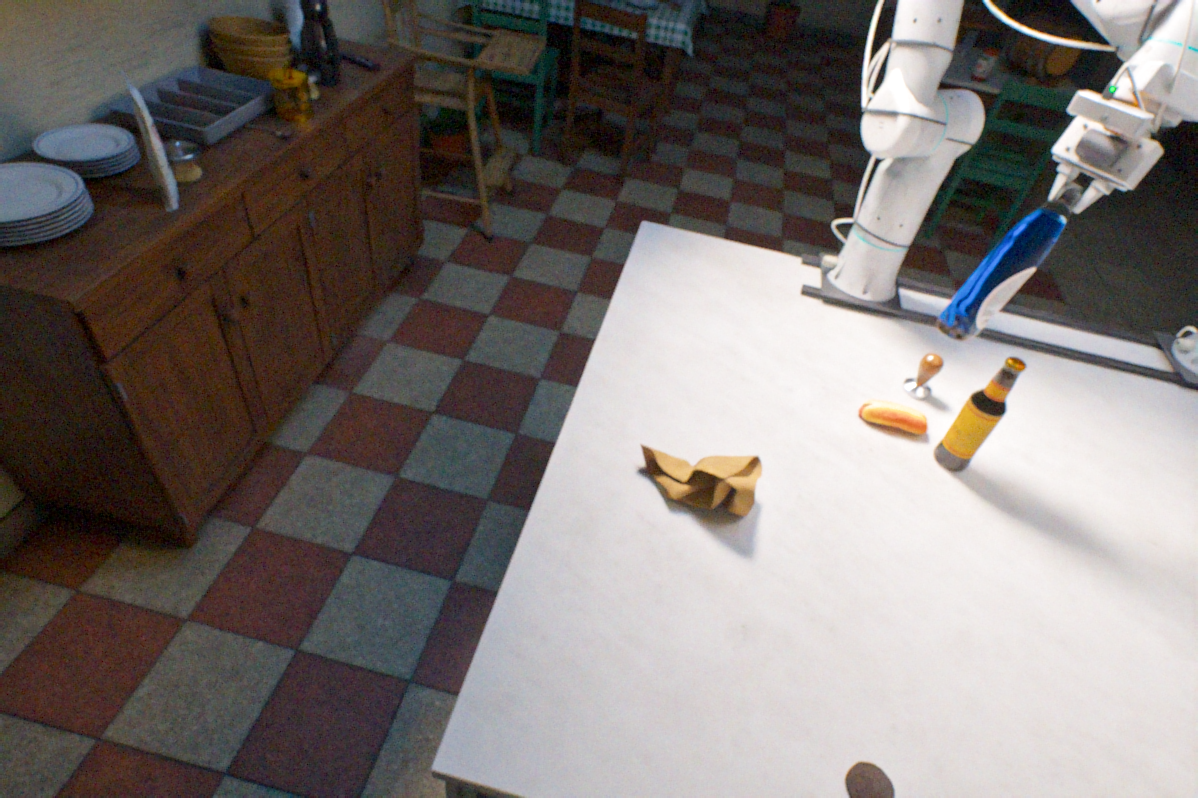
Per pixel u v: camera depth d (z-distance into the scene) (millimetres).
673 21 3587
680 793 759
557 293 2969
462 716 788
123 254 1359
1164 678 946
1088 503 1176
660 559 980
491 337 2699
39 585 1749
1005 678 913
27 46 1546
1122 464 1262
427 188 3481
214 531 1926
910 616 965
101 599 1743
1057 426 1317
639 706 824
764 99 5123
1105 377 1460
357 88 2097
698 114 4716
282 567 1874
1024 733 861
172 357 1557
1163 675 949
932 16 1163
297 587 1838
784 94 5264
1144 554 1107
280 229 1842
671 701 833
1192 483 1249
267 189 1743
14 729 1512
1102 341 1564
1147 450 1301
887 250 1434
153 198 1516
